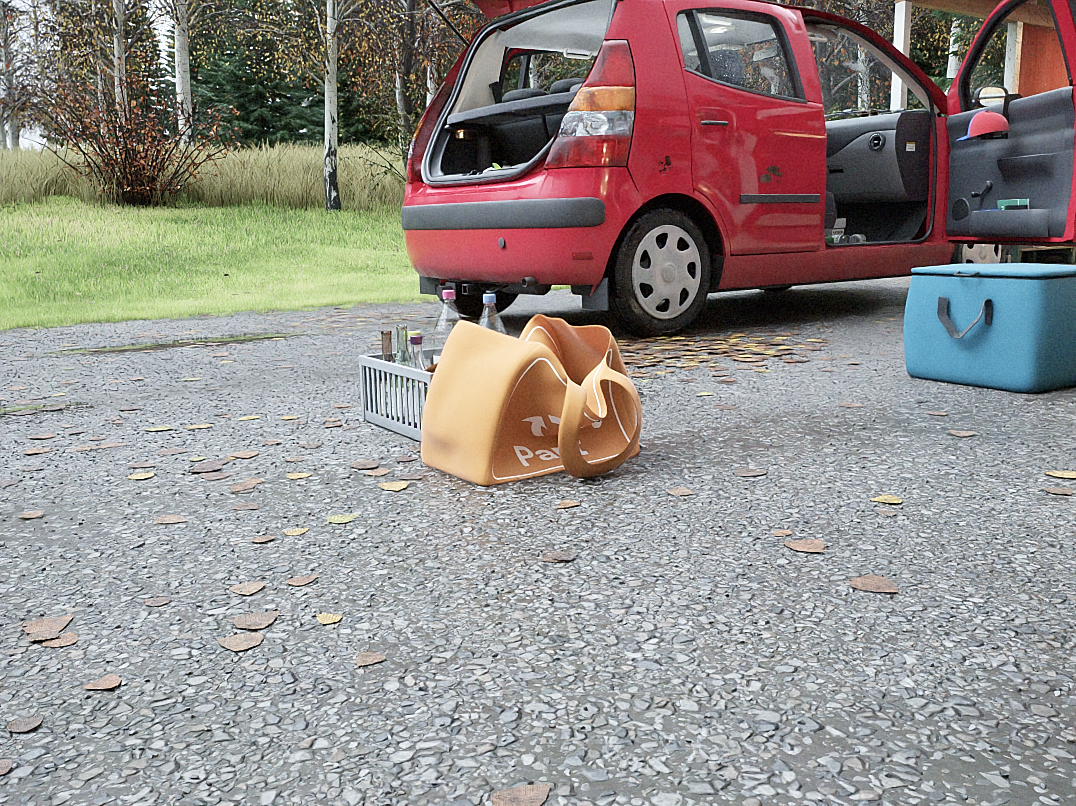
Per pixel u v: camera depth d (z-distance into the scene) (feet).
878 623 3.898
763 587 4.300
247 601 4.272
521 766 2.926
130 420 8.441
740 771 2.876
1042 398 8.526
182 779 2.903
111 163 39.671
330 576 4.553
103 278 23.400
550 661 3.619
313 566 4.693
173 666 3.654
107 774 2.941
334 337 14.498
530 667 3.574
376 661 3.635
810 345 12.394
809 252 14.882
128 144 36.595
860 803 2.711
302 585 4.447
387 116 43.951
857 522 5.175
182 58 63.720
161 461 6.892
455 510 5.560
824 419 7.842
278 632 3.936
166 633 3.954
